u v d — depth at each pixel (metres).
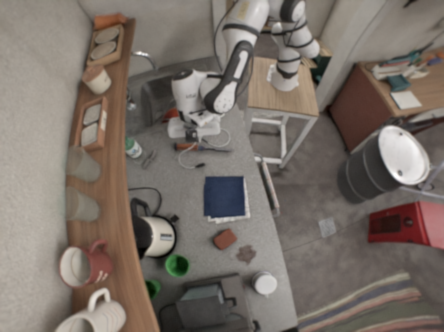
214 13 0.802
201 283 0.678
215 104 0.593
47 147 0.392
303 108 1.021
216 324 0.449
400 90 1.118
